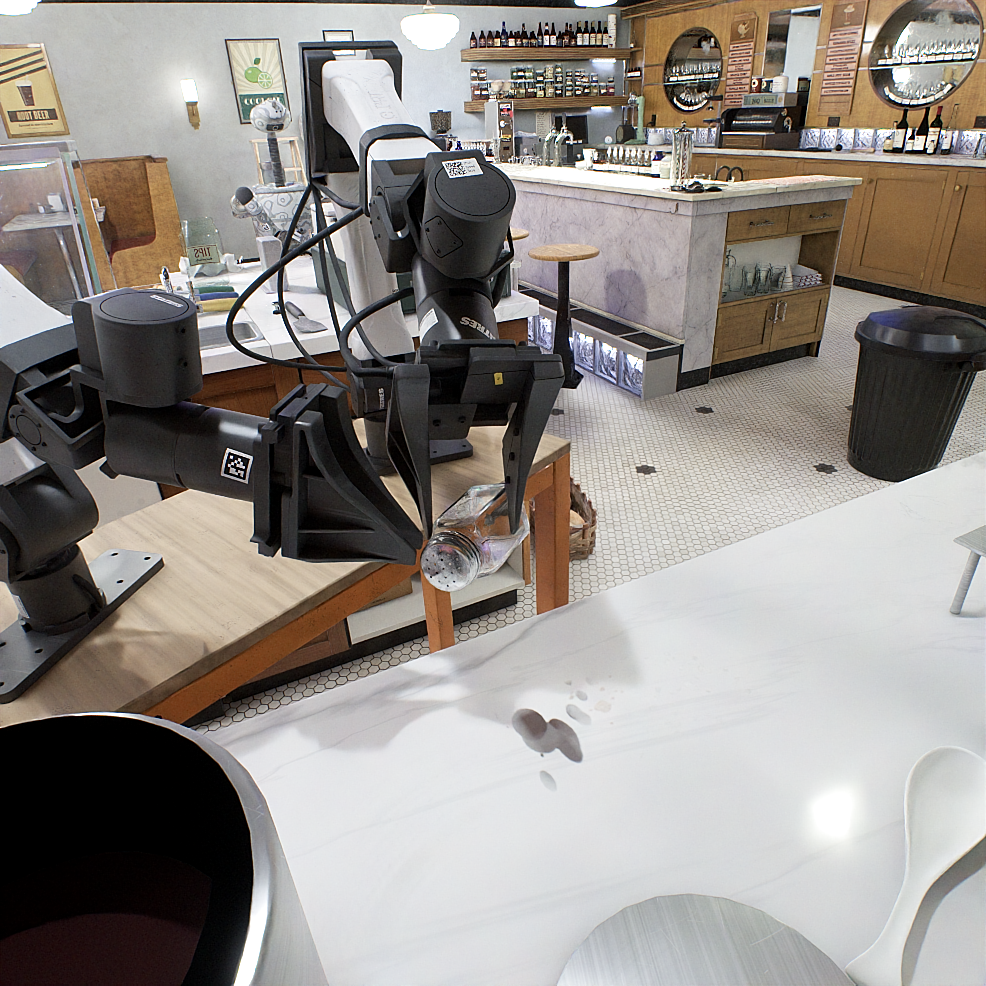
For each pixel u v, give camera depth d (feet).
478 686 1.667
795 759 1.441
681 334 10.989
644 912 1.152
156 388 1.328
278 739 1.546
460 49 21.974
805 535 2.184
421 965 1.116
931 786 1.342
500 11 22.015
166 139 19.472
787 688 1.618
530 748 1.497
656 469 9.068
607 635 1.809
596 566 7.208
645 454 9.470
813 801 1.351
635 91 22.972
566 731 1.532
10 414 1.433
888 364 7.877
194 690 1.877
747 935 1.111
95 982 0.717
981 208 13.842
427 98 22.169
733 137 19.037
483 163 1.445
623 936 1.119
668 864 1.252
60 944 0.753
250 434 1.402
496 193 1.414
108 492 4.269
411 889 1.230
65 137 18.402
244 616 2.021
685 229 10.293
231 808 0.668
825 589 1.939
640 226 11.211
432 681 1.688
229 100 19.757
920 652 1.701
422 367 1.362
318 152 2.227
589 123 25.018
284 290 5.649
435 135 22.779
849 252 16.787
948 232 14.536
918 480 2.466
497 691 1.650
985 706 1.540
